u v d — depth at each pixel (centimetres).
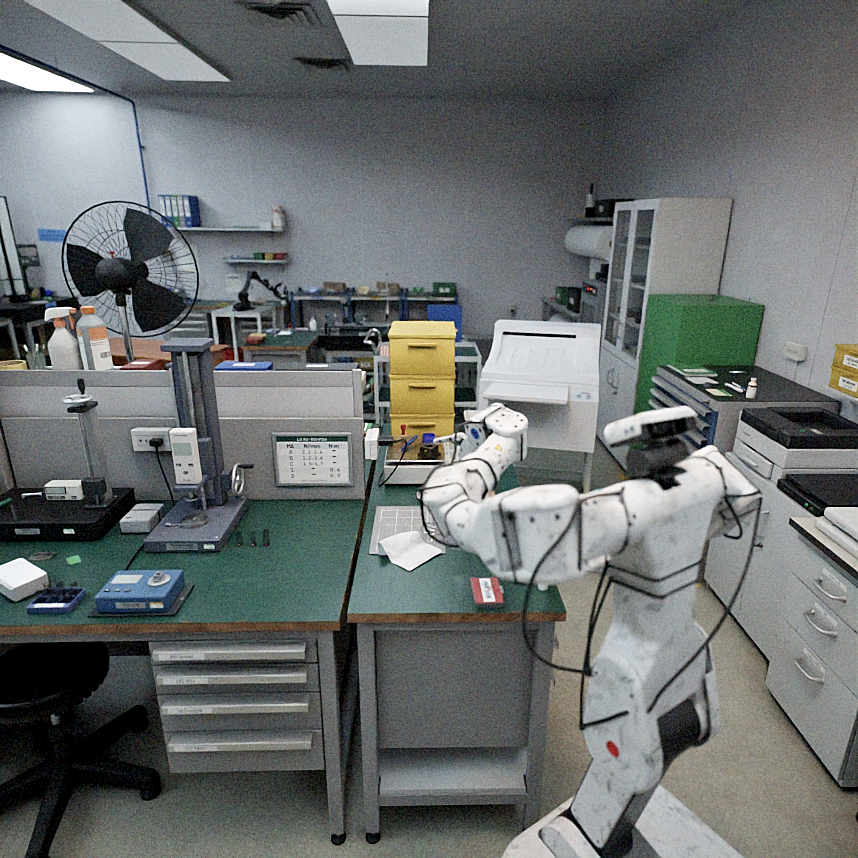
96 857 170.0
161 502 206.3
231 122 614.8
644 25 387.1
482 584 154.9
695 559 105.3
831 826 180.6
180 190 634.7
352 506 204.3
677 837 137.1
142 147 617.2
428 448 213.9
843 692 185.3
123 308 327.7
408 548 172.3
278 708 152.7
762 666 244.1
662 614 102.3
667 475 102.4
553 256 665.1
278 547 178.4
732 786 192.4
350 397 200.1
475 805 184.9
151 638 148.7
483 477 125.1
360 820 180.1
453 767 174.4
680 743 109.3
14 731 211.0
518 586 156.8
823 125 285.0
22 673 171.3
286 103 610.2
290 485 206.0
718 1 346.0
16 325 592.0
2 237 603.0
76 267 336.6
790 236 309.2
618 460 437.2
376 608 147.4
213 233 649.4
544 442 313.3
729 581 270.1
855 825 181.1
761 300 334.9
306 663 152.6
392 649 156.8
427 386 237.3
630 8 356.7
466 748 180.6
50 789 177.3
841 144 272.8
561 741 207.7
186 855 170.4
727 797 188.7
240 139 620.1
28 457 201.5
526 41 421.3
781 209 317.1
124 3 347.7
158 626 145.2
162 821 179.8
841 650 185.9
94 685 173.3
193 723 157.9
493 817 181.3
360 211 645.2
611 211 513.1
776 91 322.7
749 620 253.9
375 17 364.1
